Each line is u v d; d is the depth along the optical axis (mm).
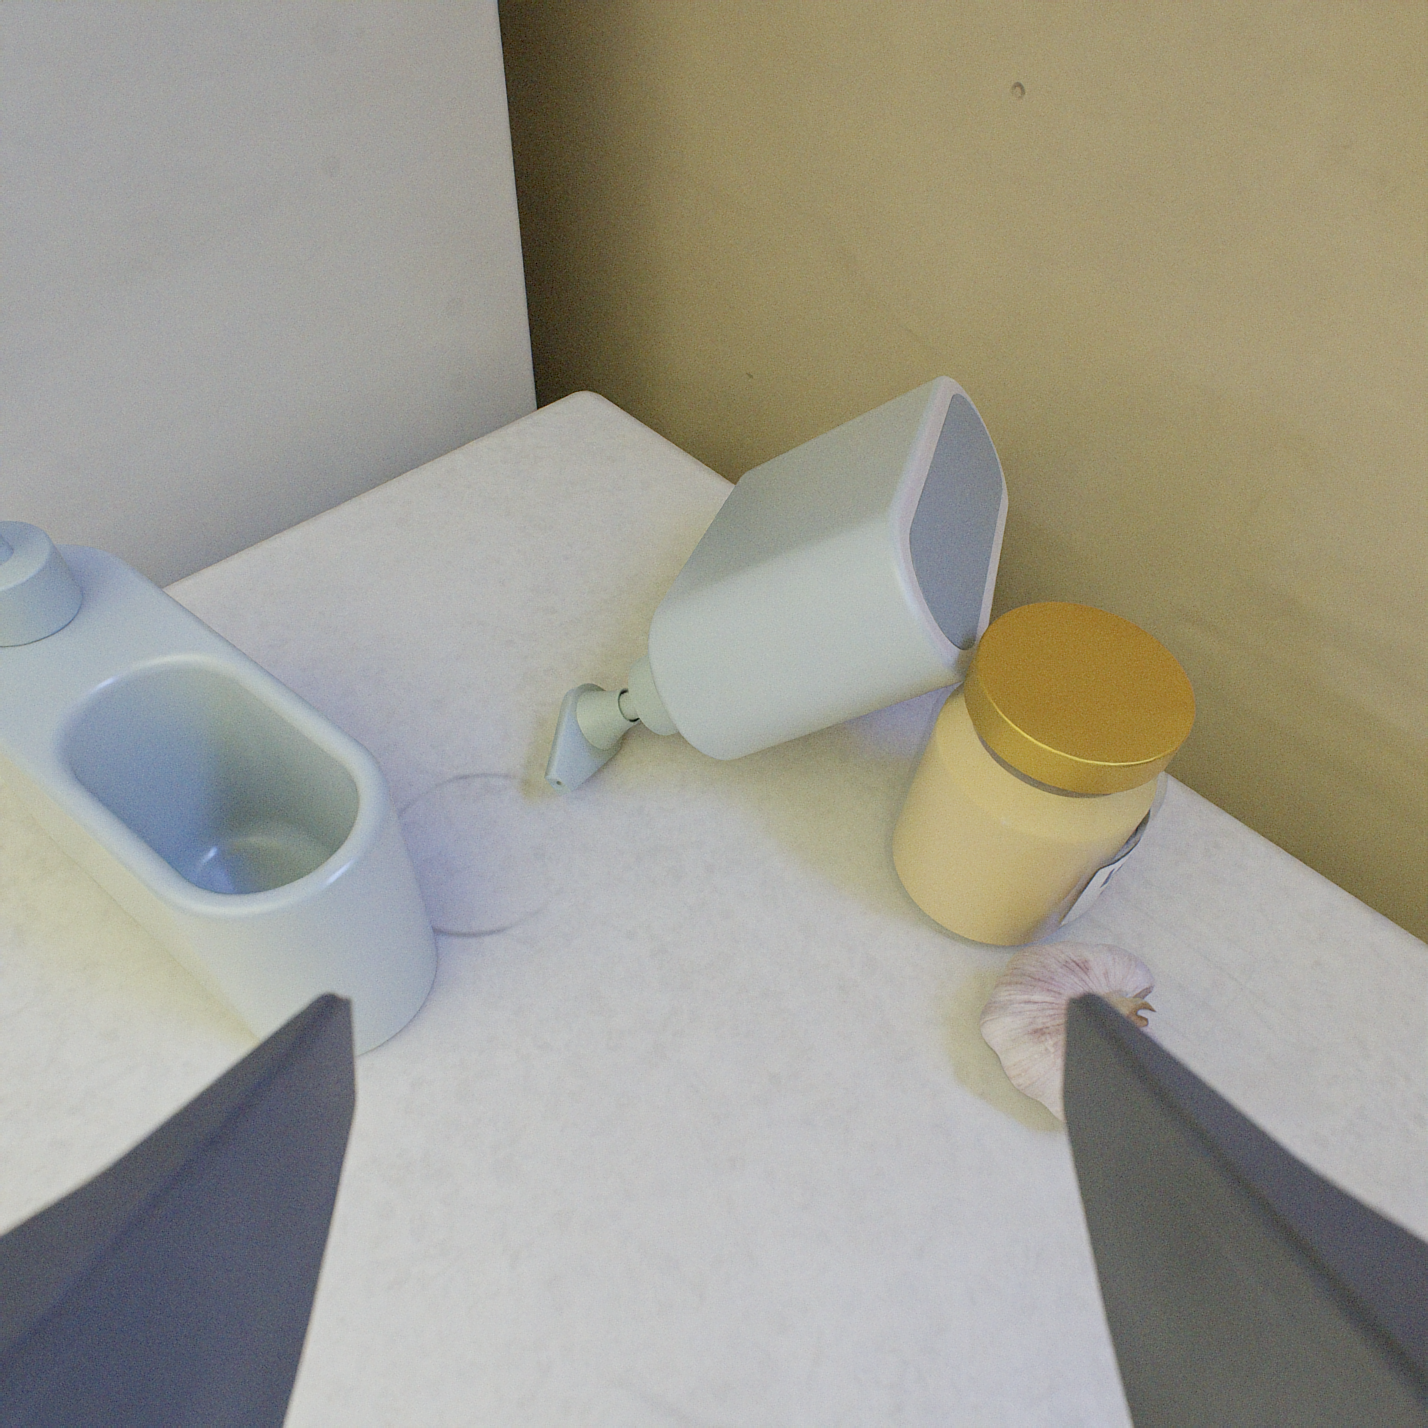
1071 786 300
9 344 404
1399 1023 362
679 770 415
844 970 364
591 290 715
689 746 423
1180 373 451
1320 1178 70
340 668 441
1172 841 405
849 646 323
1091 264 454
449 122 477
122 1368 63
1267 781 529
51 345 415
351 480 553
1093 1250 92
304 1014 92
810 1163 323
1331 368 408
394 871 295
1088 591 547
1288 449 436
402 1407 279
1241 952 376
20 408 420
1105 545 524
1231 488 462
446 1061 337
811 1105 334
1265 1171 71
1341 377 407
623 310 702
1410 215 365
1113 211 436
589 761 399
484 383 578
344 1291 295
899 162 495
